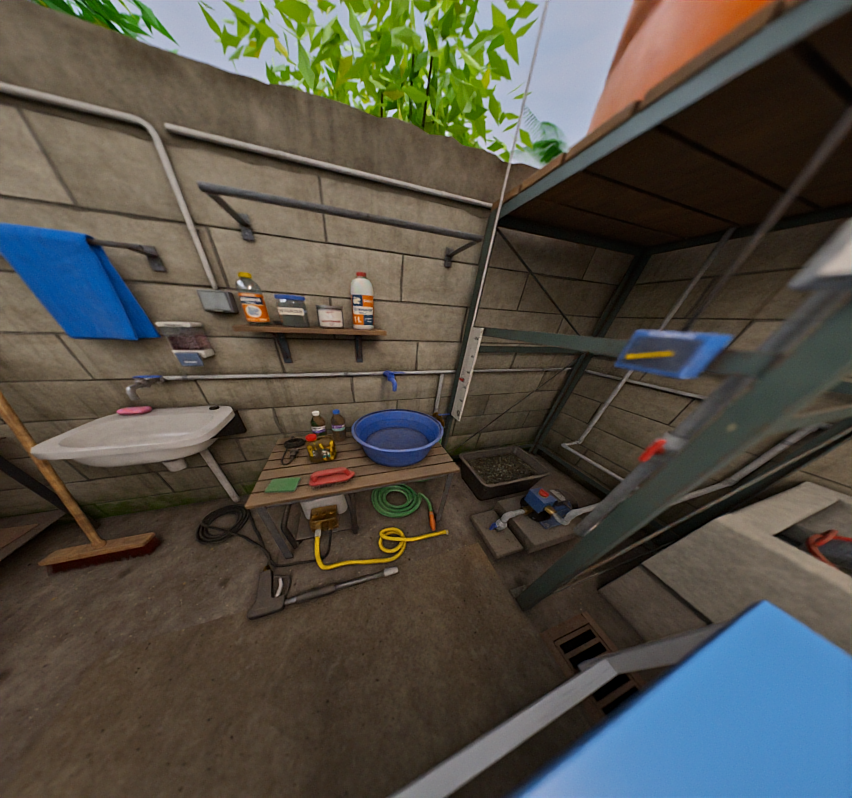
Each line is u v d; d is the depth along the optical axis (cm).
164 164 55.2
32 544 96.5
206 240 66.0
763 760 23.3
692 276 94.7
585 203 69.5
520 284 102.0
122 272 64.9
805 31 25.6
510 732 48.9
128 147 53.5
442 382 118.7
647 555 106.3
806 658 30.9
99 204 57.0
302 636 73.3
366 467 91.3
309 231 71.2
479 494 129.7
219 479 110.9
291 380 97.3
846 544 61.5
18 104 46.9
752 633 33.2
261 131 57.5
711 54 31.5
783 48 27.0
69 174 53.3
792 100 36.2
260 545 99.5
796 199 62.0
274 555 97.4
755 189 58.5
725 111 38.5
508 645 73.8
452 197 75.2
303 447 102.5
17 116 47.6
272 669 66.2
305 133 59.7
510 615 81.5
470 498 134.7
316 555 91.3
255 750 53.9
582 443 147.4
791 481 77.7
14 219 54.7
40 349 69.2
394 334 98.5
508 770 53.2
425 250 83.5
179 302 72.2
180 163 56.9
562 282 107.6
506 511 115.6
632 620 79.5
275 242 70.5
